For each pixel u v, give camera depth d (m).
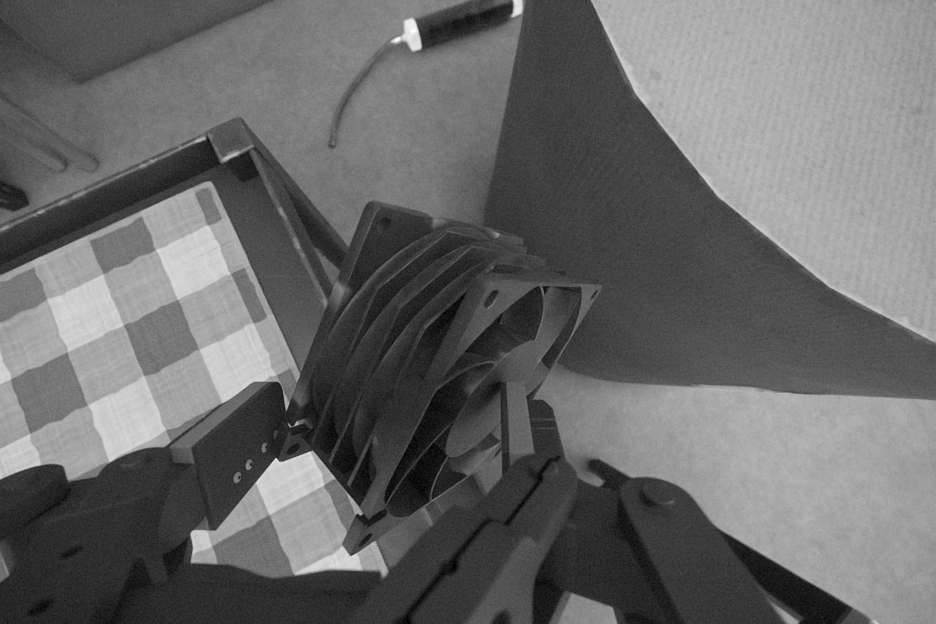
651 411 0.863
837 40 0.228
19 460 0.238
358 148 0.948
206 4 0.947
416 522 0.234
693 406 0.865
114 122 0.956
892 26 0.229
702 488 0.841
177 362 0.246
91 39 0.907
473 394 0.110
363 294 0.108
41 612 0.052
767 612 0.053
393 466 0.098
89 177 0.937
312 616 0.056
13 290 0.252
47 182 0.935
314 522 0.233
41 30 0.858
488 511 0.071
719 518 0.833
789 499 0.839
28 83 0.970
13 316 0.250
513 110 0.443
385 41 0.987
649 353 0.466
